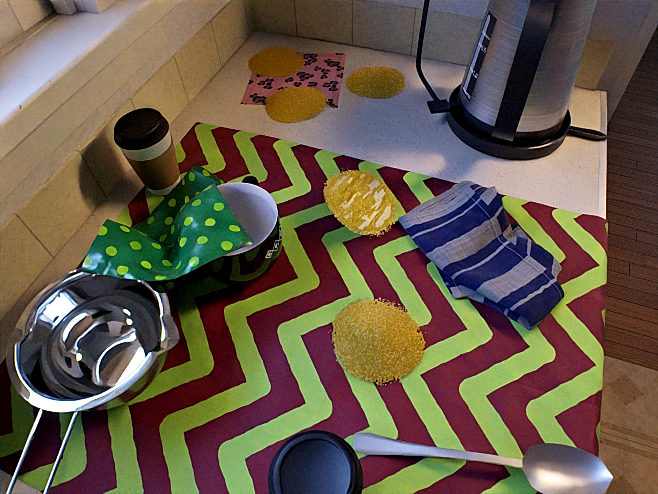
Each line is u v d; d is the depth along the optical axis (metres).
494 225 0.533
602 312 0.493
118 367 0.474
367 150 0.662
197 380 0.465
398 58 0.803
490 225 0.532
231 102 0.742
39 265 0.545
